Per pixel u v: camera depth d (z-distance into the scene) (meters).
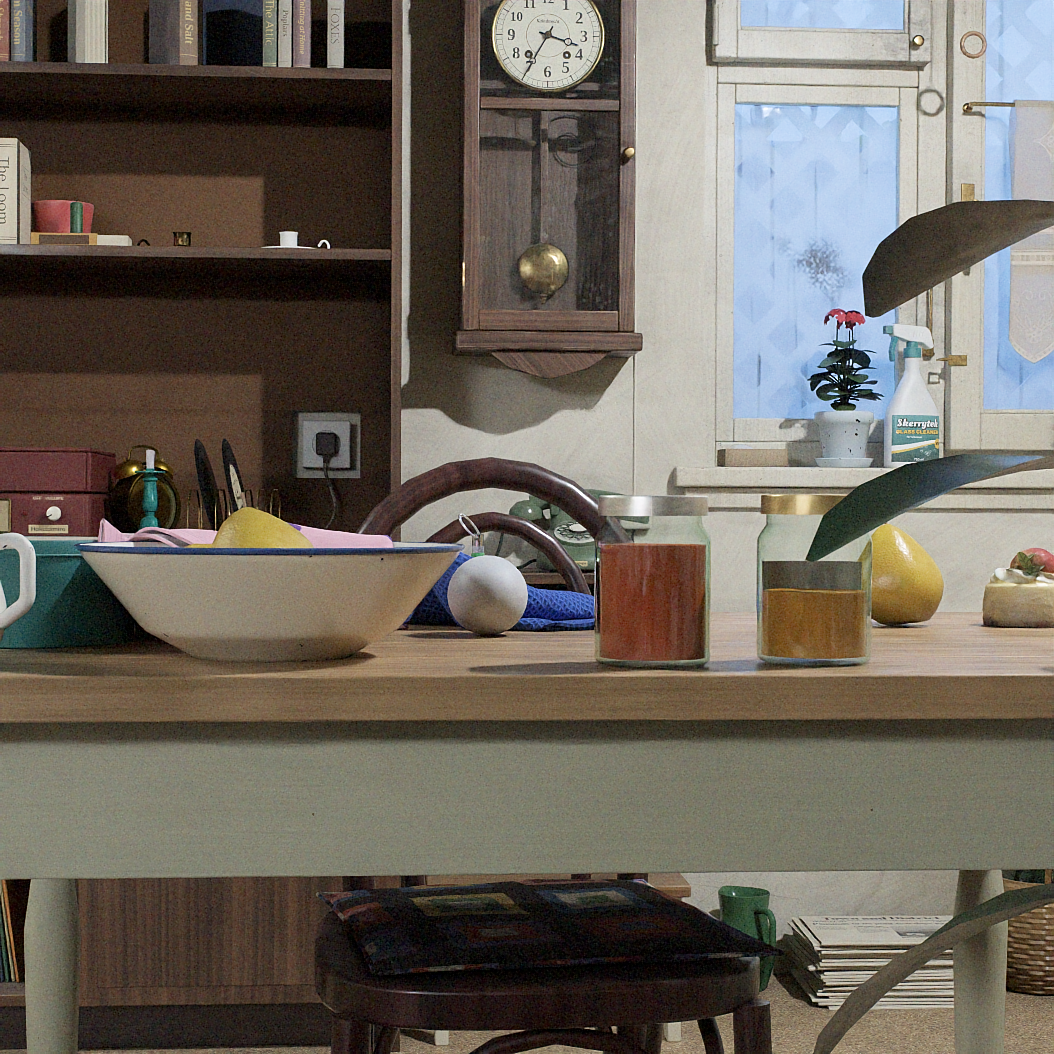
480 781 1.229
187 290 3.402
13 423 3.382
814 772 1.245
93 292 3.390
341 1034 1.579
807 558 0.792
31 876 1.209
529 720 1.175
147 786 1.213
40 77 3.119
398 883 2.980
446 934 1.663
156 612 1.241
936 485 0.824
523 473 2.028
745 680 1.183
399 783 1.225
